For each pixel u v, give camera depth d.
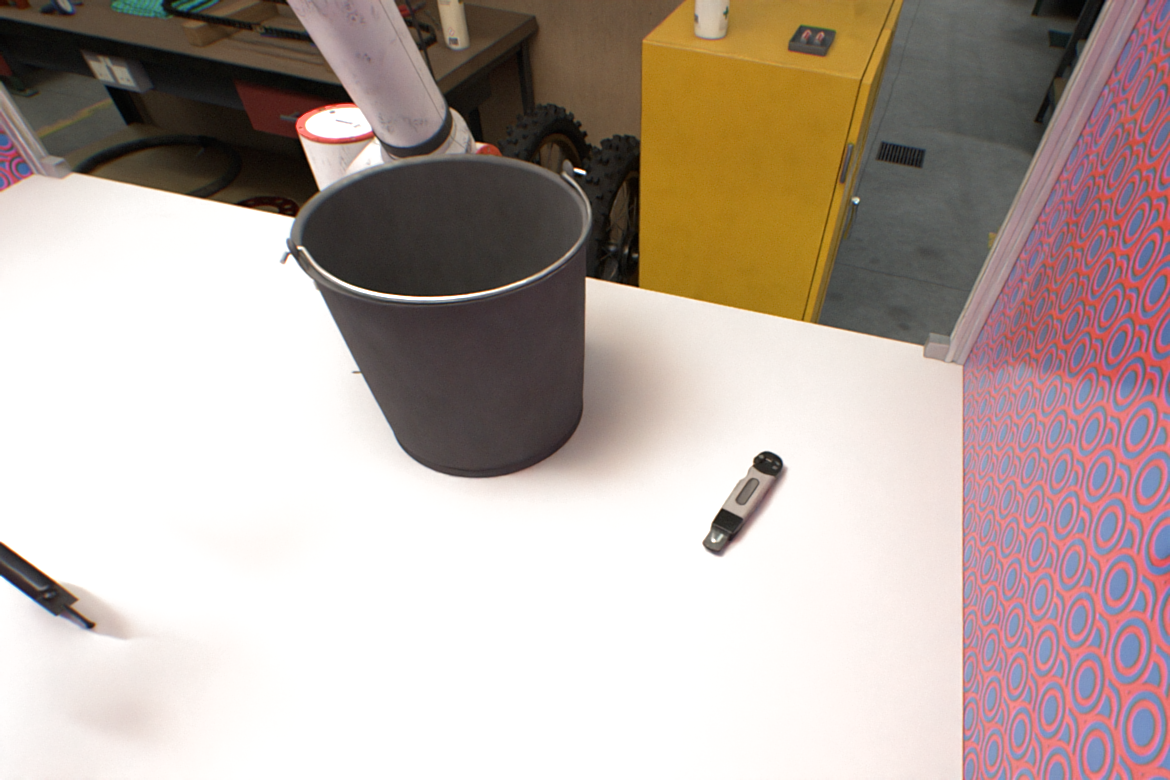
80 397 0.864
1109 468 0.491
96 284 1.013
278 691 0.635
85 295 0.995
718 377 0.949
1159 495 0.421
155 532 0.740
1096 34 0.670
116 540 0.731
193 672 0.643
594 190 1.818
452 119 0.814
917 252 2.875
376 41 0.667
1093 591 0.471
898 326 2.536
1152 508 0.425
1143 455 0.450
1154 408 0.451
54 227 1.103
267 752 0.600
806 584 0.739
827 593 0.733
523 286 0.614
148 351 0.925
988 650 0.632
